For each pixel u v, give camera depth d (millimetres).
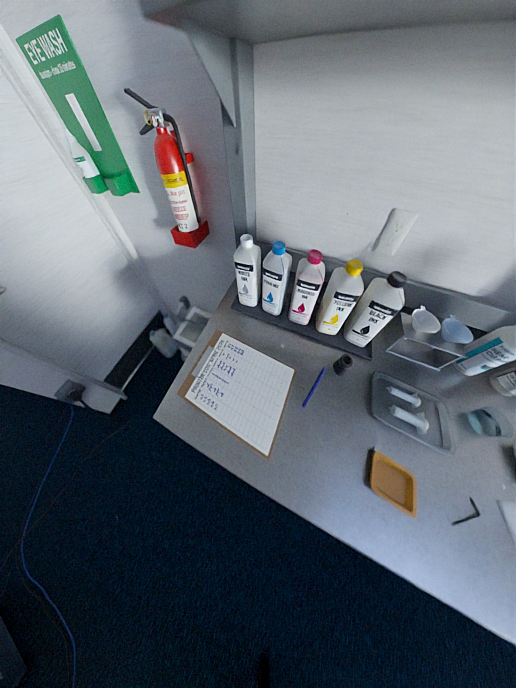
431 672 626
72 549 867
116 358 1236
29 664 657
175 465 1080
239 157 394
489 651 639
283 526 907
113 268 1055
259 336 520
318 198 472
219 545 874
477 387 407
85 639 704
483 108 259
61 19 396
